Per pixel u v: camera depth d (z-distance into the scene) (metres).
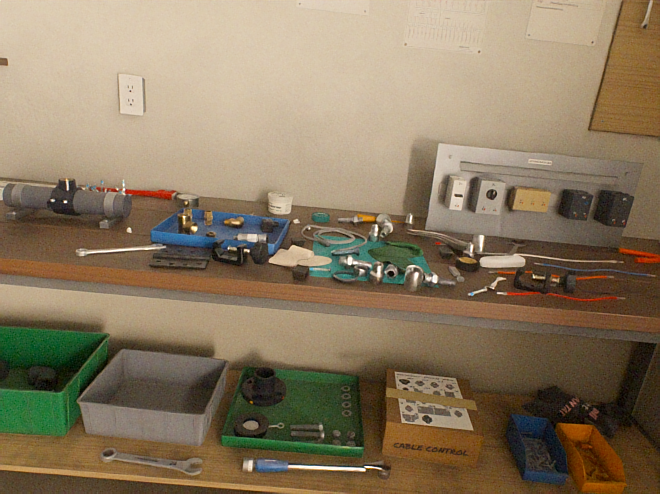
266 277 1.004
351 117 1.519
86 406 1.355
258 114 1.520
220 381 1.498
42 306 1.749
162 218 1.319
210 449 1.387
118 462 1.311
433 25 1.428
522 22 1.425
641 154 1.546
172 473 1.293
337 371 1.823
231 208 1.480
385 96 1.497
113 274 0.978
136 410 1.351
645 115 1.489
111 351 1.807
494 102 1.499
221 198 1.584
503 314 0.997
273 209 1.463
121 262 1.006
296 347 1.791
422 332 1.765
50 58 1.474
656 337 1.042
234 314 1.750
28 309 1.753
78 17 1.435
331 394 1.678
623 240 1.563
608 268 1.274
